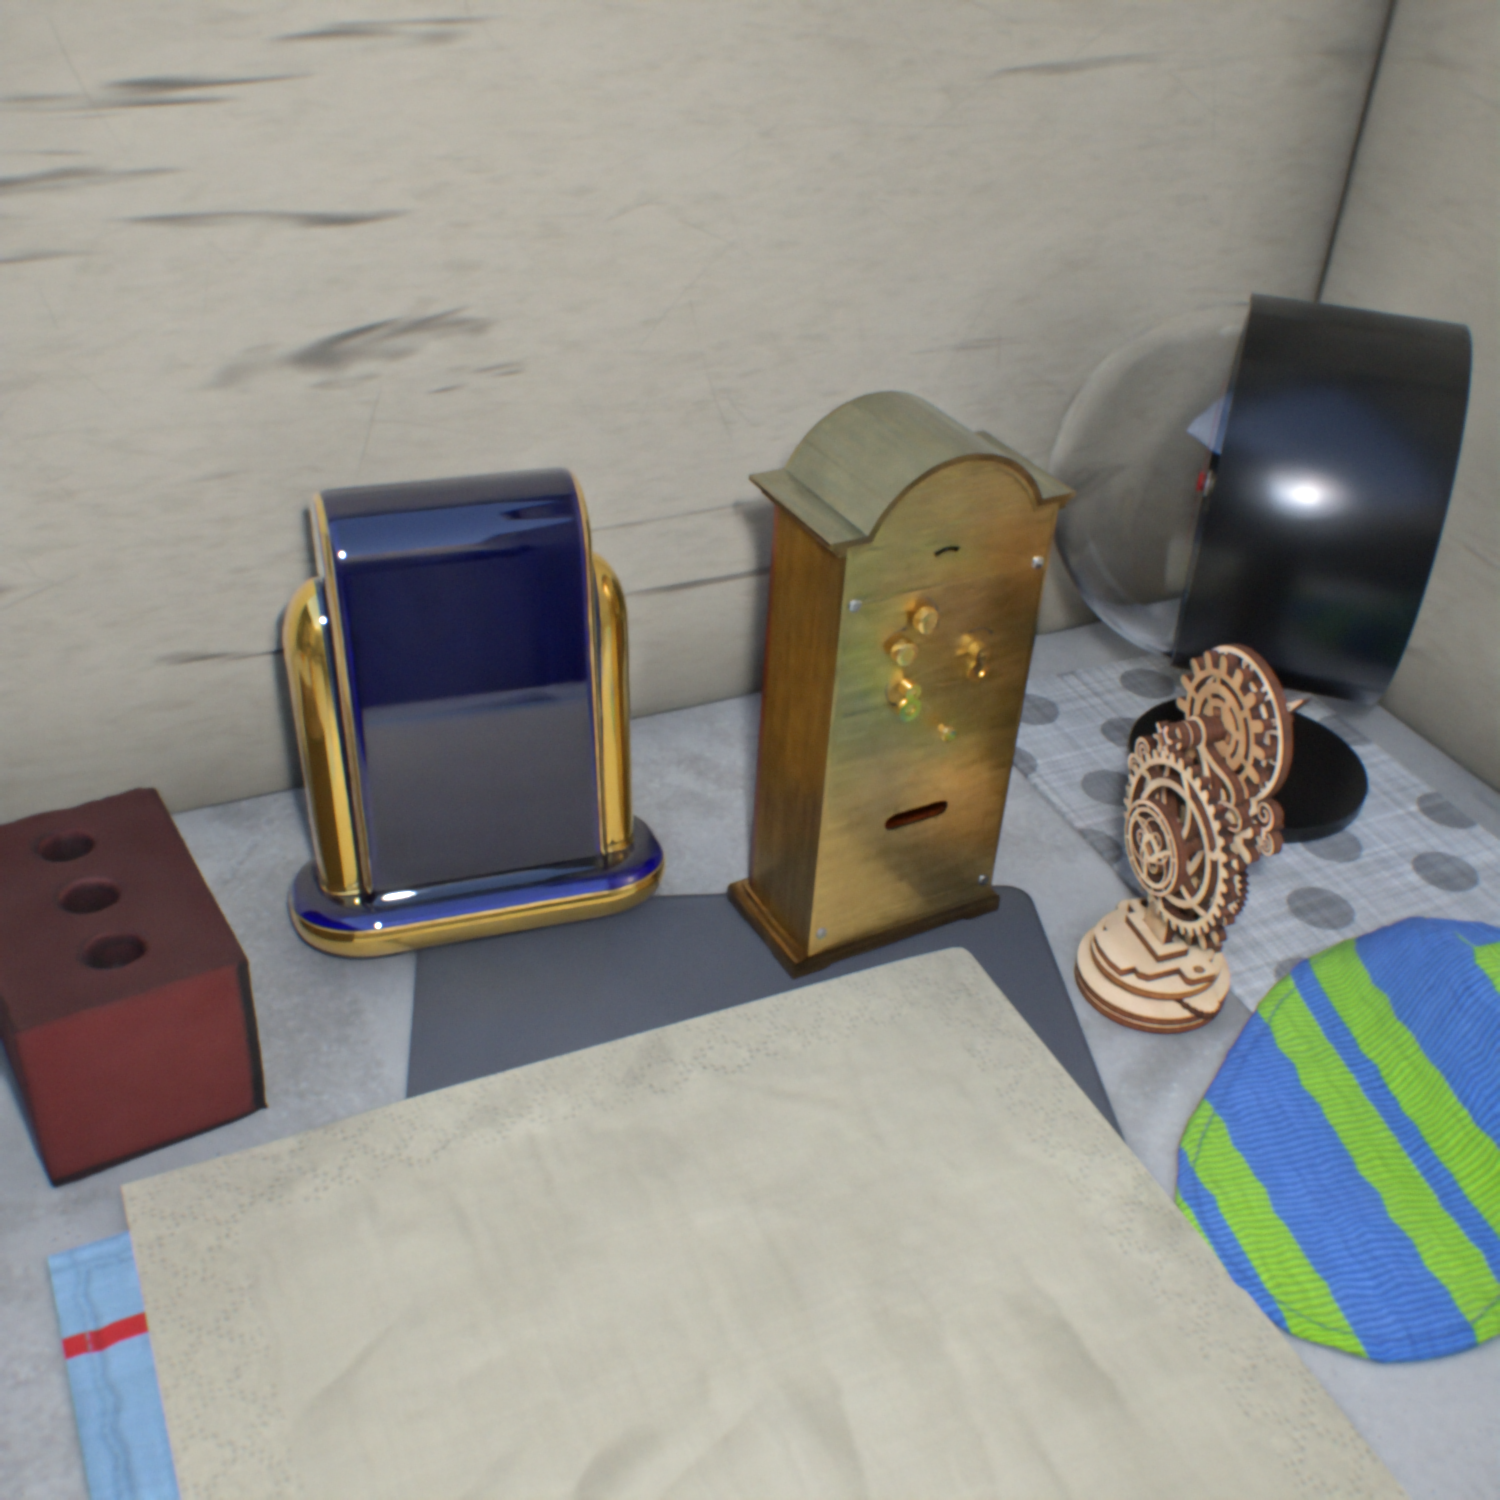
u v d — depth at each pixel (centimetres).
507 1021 43.0
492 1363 34.5
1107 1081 42.6
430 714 41.8
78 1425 33.1
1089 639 61.0
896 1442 33.5
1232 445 43.7
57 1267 36.1
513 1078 41.1
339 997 43.5
